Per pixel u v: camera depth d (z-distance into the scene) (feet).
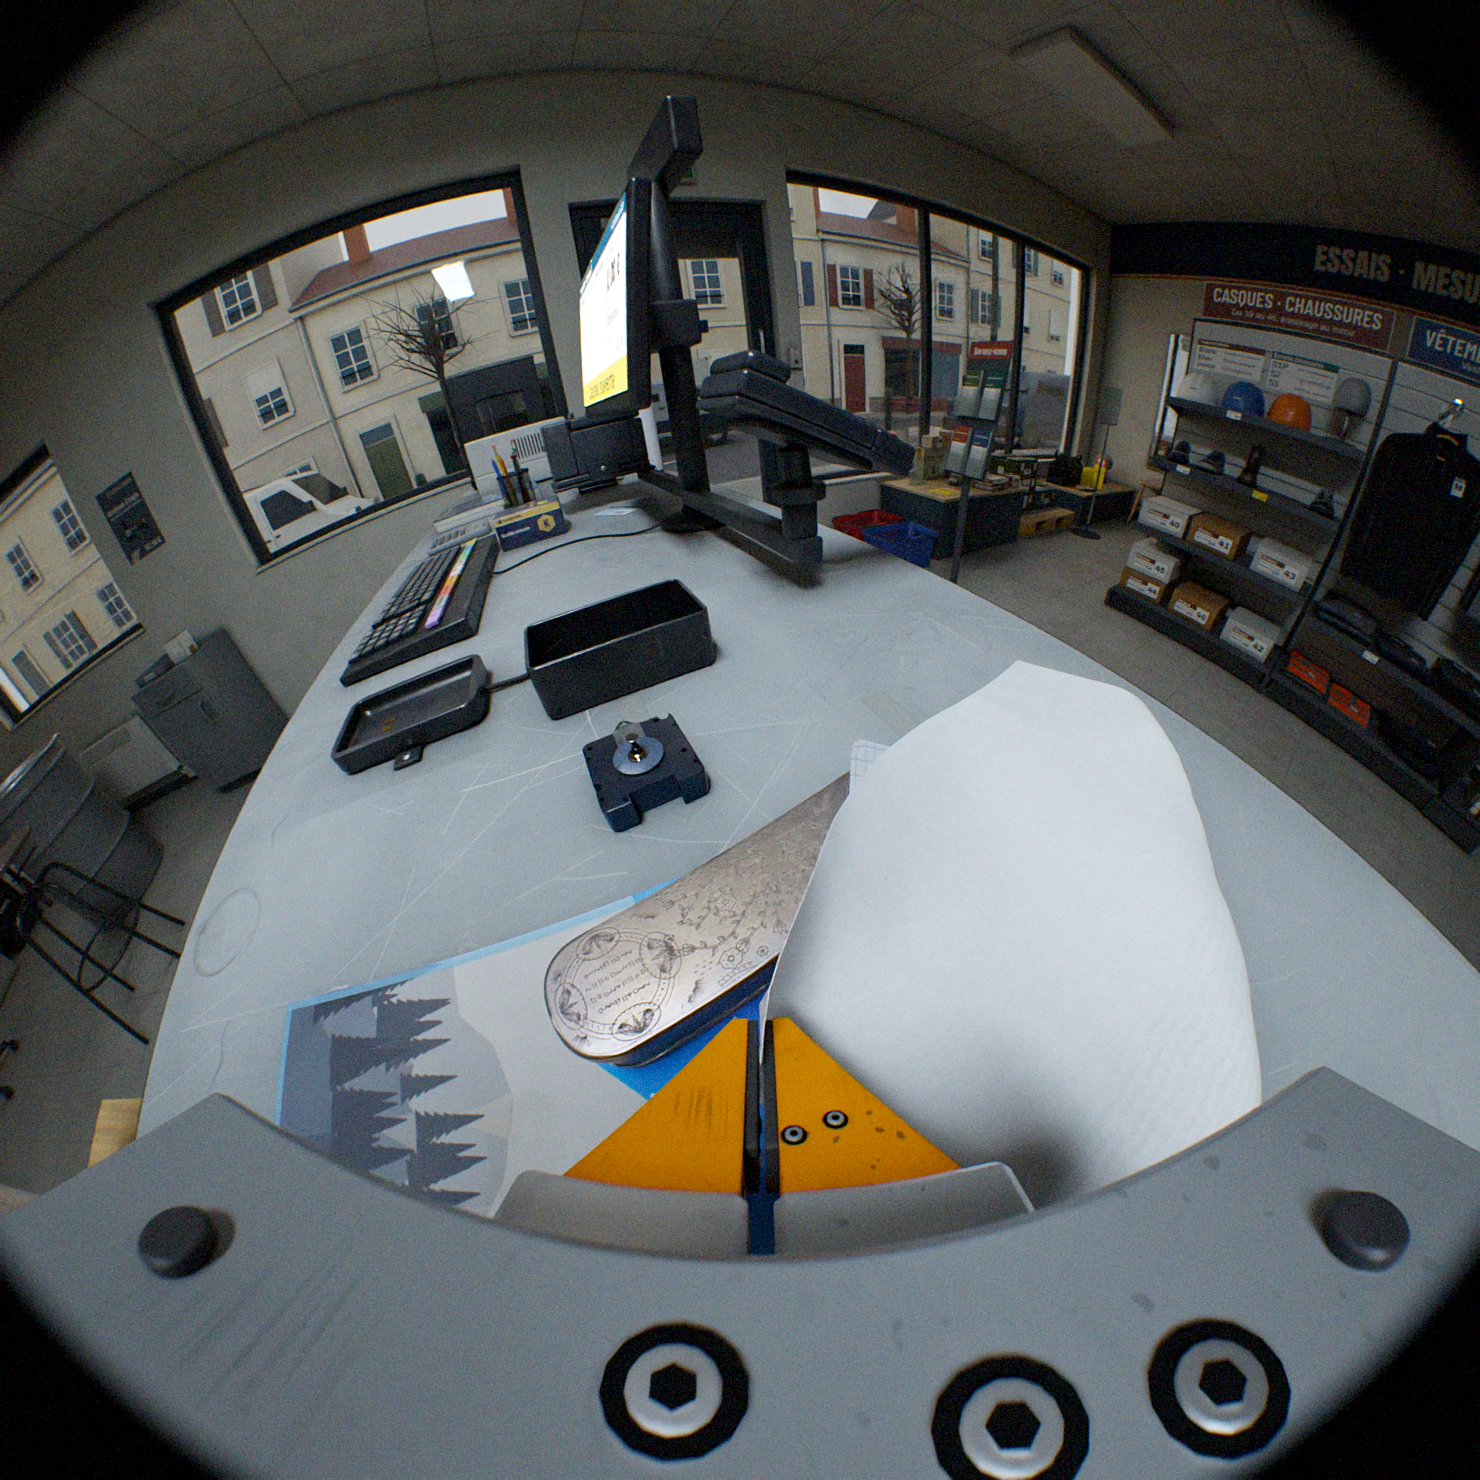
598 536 2.091
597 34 2.146
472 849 0.705
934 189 5.501
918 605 1.191
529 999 0.489
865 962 0.343
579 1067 0.421
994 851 0.440
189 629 4.787
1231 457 4.318
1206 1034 0.244
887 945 0.356
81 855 2.725
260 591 5.277
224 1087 0.327
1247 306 2.888
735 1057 0.206
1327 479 3.006
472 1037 0.445
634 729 0.813
